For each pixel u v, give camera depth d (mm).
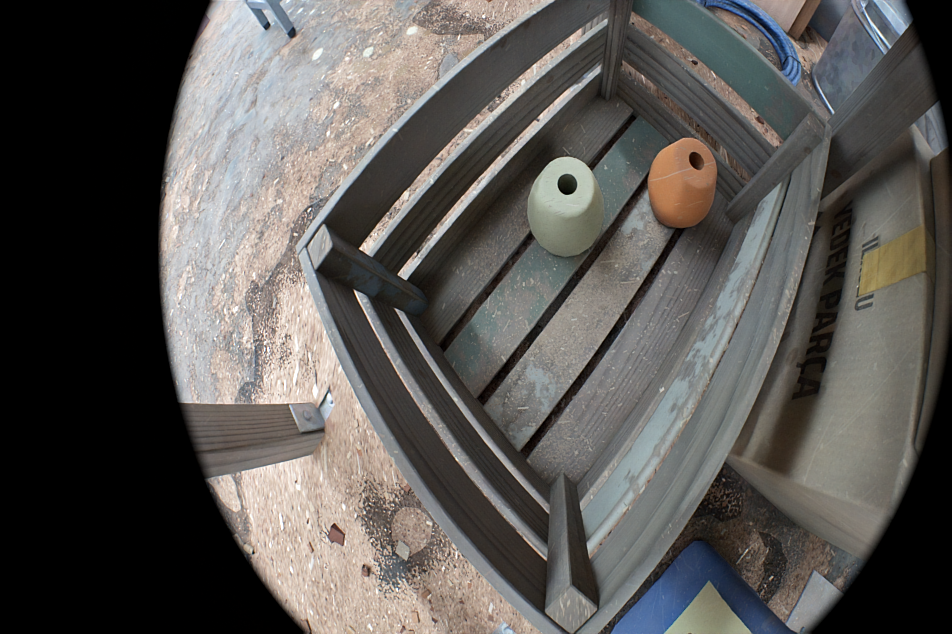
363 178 191
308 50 563
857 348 159
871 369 134
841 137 208
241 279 364
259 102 516
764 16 543
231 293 354
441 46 519
